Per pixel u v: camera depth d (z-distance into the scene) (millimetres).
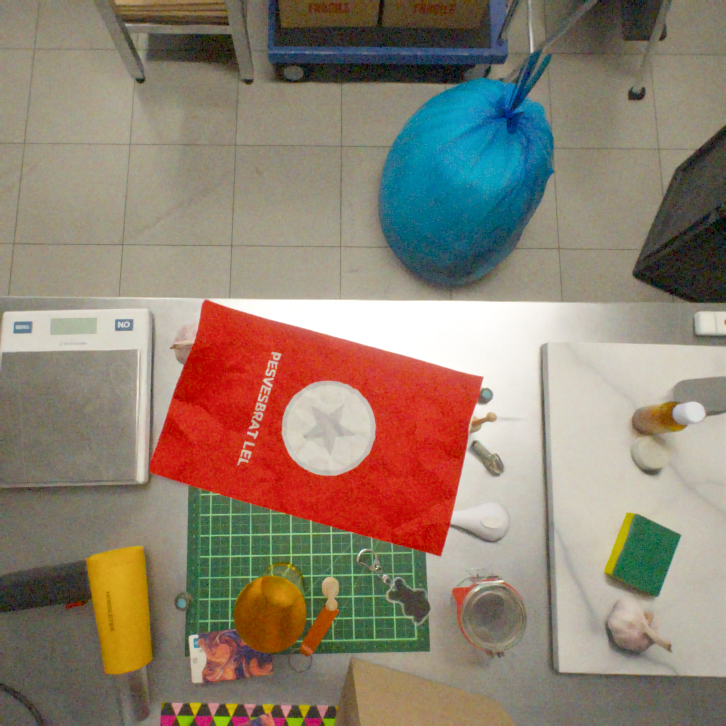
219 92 1829
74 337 740
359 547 724
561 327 774
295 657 706
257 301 781
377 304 780
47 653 707
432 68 1841
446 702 632
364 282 1724
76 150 1796
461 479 741
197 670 699
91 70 1842
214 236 1749
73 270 1732
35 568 704
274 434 749
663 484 716
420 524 722
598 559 701
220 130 1807
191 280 1726
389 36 1670
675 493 714
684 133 1802
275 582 709
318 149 1796
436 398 755
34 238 1749
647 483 716
